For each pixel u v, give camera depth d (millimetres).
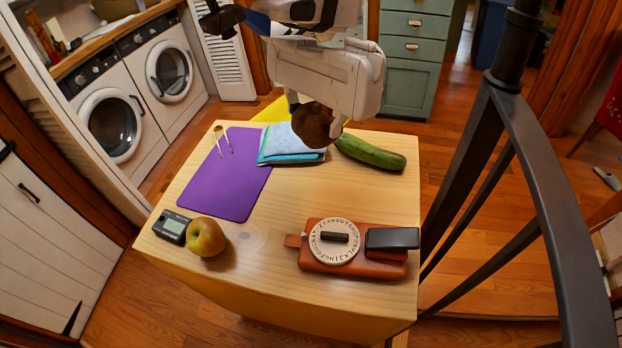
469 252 1041
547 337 874
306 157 536
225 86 1880
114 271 1081
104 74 1061
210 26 194
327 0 230
